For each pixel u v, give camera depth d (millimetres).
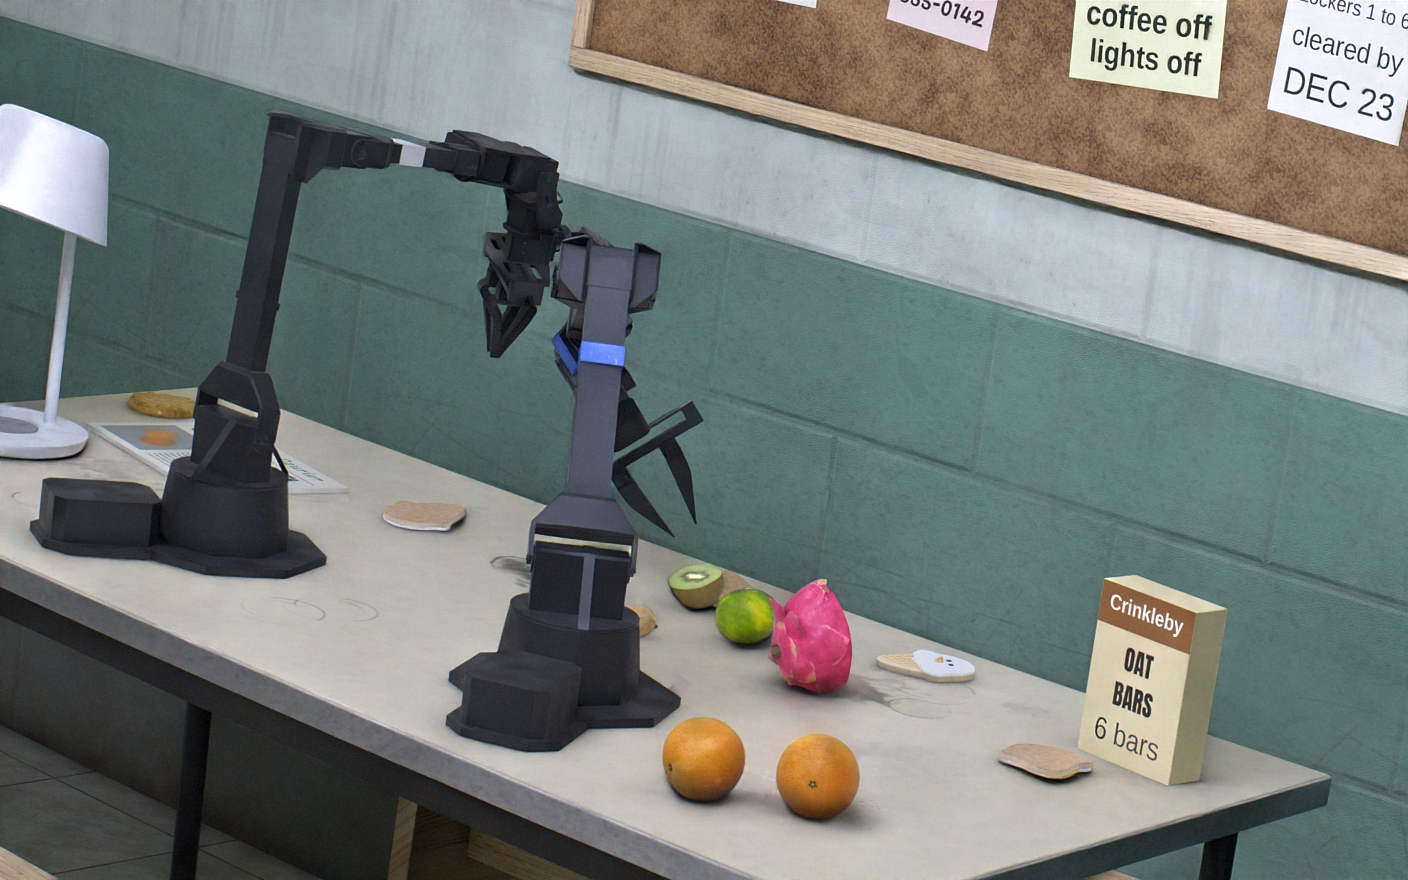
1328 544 4257
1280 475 4295
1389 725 4207
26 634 5556
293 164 3942
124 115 5425
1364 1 4219
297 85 5215
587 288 3759
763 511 4729
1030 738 3765
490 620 3887
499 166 4185
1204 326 4356
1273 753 4295
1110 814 3555
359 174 5143
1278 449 4297
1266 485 4305
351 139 3970
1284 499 4291
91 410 4486
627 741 3556
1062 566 4467
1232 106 4321
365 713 3509
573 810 3351
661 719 3633
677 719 3651
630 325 4041
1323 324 4265
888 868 3306
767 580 4725
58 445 4227
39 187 4169
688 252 4802
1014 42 4497
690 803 3402
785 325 4711
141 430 4406
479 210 5012
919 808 3489
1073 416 4460
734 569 4756
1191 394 4365
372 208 5128
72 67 5493
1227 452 4336
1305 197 4264
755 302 4739
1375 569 4221
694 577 4048
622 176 4868
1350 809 4235
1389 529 4211
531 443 4956
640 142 4850
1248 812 3668
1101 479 4436
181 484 3926
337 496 4283
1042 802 3562
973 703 3859
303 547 4007
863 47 4626
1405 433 4201
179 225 5354
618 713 3605
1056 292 4476
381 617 3833
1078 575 4454
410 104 5088
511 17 4982
